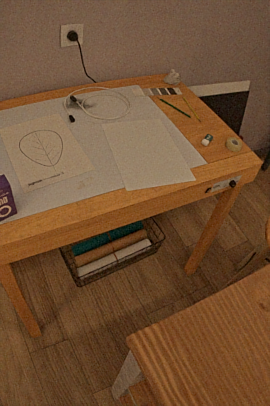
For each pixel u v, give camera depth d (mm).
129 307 1453
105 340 1335
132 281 1543
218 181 947
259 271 611
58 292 1455
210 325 528
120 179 870
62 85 1169
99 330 1362
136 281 1546
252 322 538
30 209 768
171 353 489
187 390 450
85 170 875
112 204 811
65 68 1119
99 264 1517
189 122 1088
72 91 1133
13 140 923
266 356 496
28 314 1078
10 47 954
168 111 1116
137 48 1193
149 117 1076
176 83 1246
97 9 993
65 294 1453
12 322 1324
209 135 1033
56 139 946
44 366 1221
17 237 712
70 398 1148
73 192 820
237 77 1579
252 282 593
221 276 1616
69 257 1585
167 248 1693
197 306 550
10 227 727
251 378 469
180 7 1122
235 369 478
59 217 764
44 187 819
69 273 1528
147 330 512
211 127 1087
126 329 1381
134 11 1059
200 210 1893
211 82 1524
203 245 1374
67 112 1043
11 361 1209
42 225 743
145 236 1672
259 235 1822
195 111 1141
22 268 1508
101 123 1023
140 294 1503
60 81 1152
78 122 1013
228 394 449
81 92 1134
